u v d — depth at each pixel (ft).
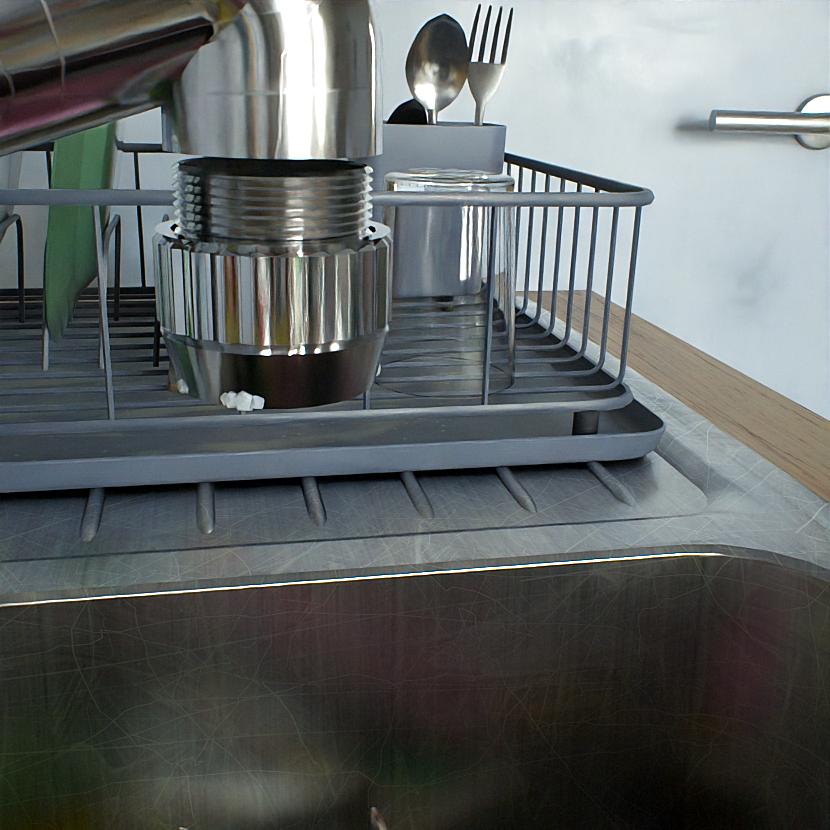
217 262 0.351
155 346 1.642
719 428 1.641
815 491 1.423
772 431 1.668
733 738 1.277
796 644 1.210
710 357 2.116
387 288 0.387
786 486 1.404
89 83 0.333
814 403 3.413
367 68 0.354
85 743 1.121
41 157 2.852
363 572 1.145
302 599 1.131
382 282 0.383
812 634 1.192
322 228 0.363
